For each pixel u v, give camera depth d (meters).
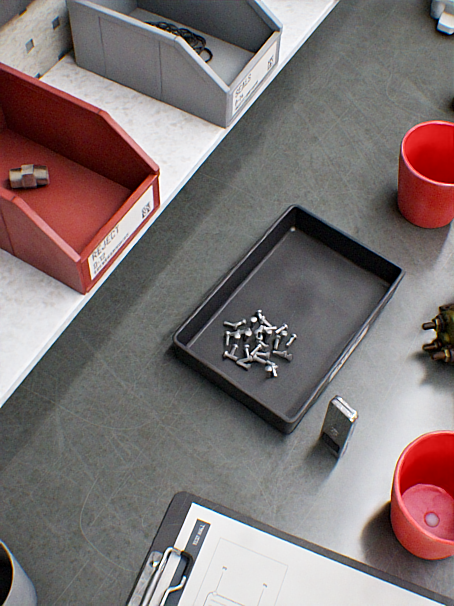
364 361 0.859
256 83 0.696
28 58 0.683
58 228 0.603
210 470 0.782
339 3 1.229
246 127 1.060
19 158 0.644
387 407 0.828
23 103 0.623
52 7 0.681
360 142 1.051
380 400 0.832
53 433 0.798
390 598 0.712
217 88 0.642
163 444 0.796
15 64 0.671
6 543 0.733
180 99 0.678
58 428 0.802
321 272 0.921
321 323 0.880
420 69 1.143
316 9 0.780
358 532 0.751
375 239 0.957
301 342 0.865
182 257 0.931
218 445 0.797
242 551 0.733
